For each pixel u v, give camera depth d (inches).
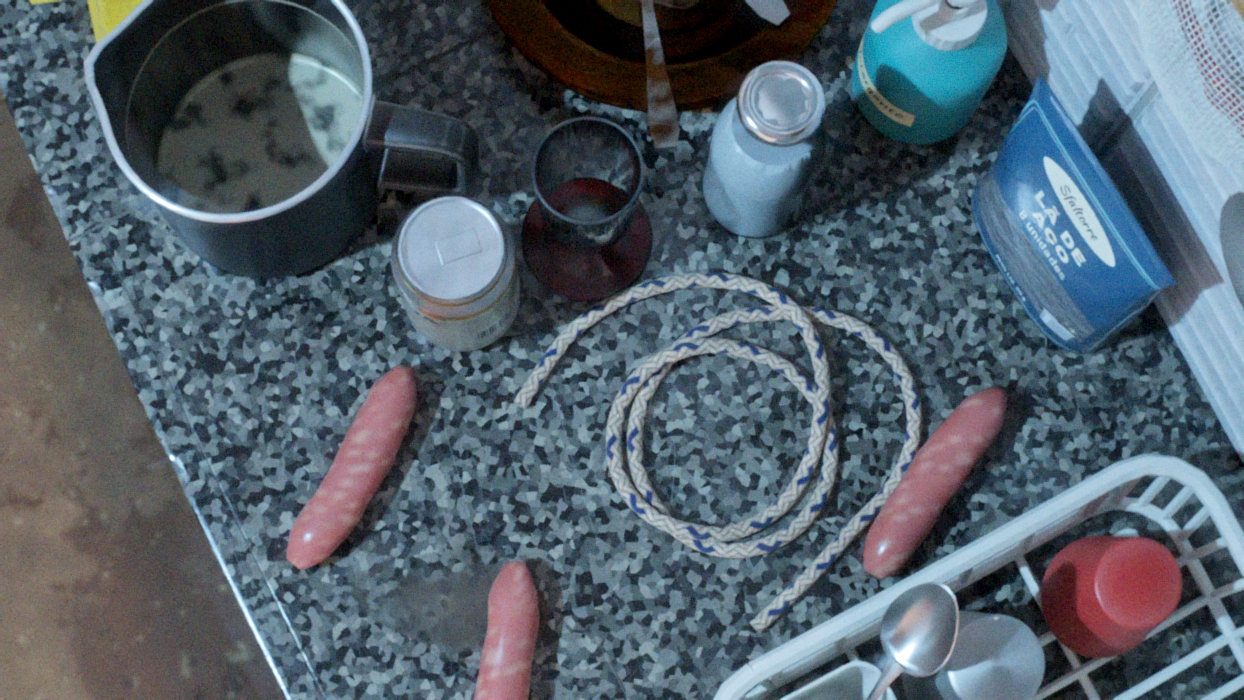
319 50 47.81
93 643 82.82
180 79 47.42
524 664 44.90
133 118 45.09
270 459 46.71
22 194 86.83
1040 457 47.16
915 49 44.76
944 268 48.07
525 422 47.04
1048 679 46.06
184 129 48.27
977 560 43.53
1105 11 42.57
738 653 46.04
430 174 46.46
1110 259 42.83
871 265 48.04
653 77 46.47
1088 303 44.41
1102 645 44.25
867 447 47.12
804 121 41.69
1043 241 44.77
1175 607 42.43
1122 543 42.66
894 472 46.73
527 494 46.69
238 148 48.20
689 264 47.93
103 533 83.81
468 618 46.03
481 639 45.96
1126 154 45.16
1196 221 43.19
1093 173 42.40
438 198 43.63
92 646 82.79
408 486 46.66
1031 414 47.37
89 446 84.57
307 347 47.29
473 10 49.14
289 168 48.12
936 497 45.77
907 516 45.58
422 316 44.08
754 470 46.94
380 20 49.03
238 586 46.07
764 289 47.28
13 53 48.65
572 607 46.17
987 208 46.76
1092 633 43.76
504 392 47.18
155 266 47.60
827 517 46.75
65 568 83.45
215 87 48.51
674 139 45.78
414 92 48.66
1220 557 46.75
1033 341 47.75
